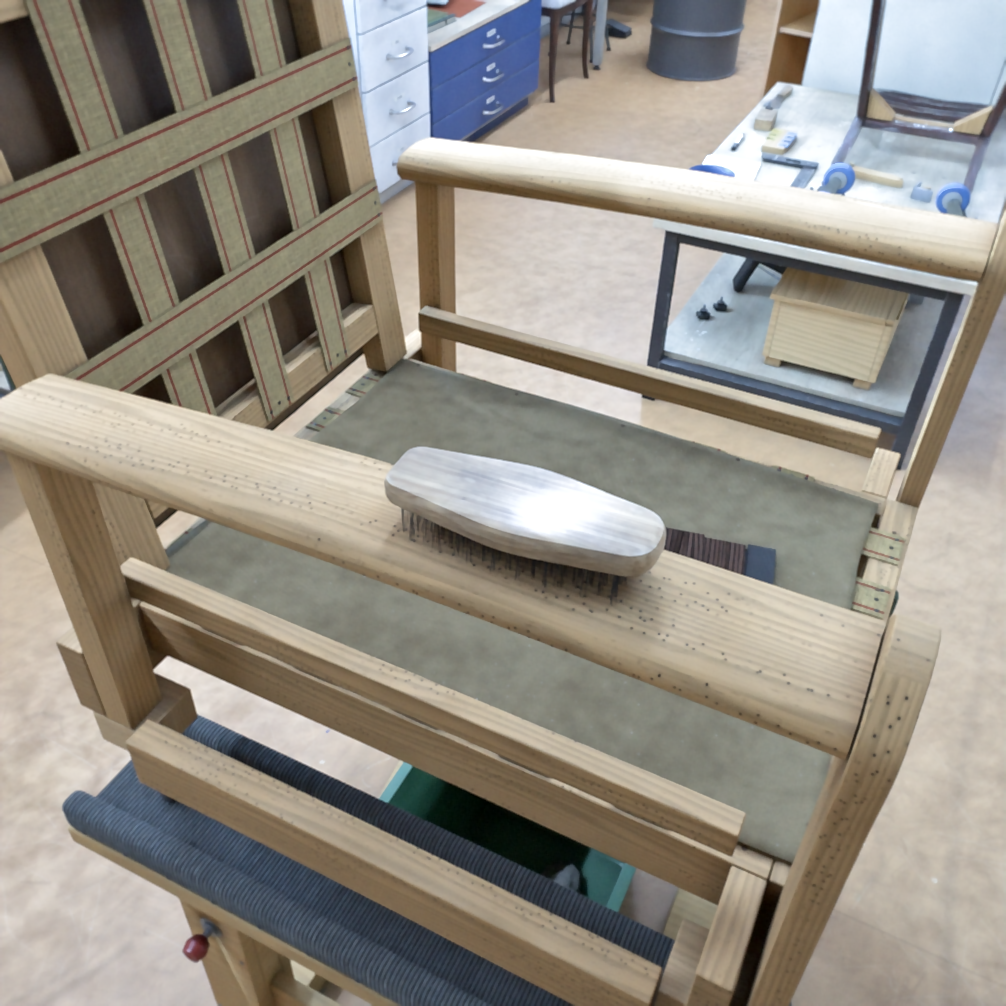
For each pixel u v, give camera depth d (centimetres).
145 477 70.1
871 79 270.7
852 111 308.4
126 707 98.3
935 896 168.8
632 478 116.9
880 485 117.8
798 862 68.3
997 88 308.4
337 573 103.5
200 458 70.7
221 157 98.6
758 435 270.1
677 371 272.5
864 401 257.0
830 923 164.6
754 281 307.1
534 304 323.8
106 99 85.6
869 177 265.7
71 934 160.6
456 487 60.7
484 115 425.5
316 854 91.9
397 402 128.1
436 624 98.2
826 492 115.7
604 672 94.0
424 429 123.6
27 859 170.3
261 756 113.9
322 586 102.0
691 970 83.2
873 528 111.5
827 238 101.0
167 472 69.9
